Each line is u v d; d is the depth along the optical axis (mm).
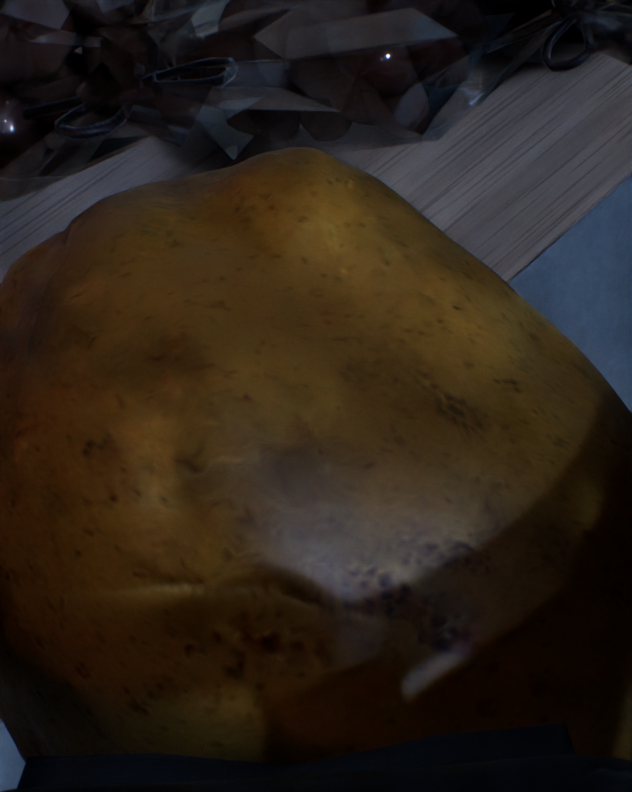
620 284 1694
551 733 71
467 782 66
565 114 482
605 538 122
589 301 1663
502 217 470
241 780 68
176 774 71
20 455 114
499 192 468
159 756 73
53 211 370
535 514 118
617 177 503
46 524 111
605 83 493
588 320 1667
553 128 480
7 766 1273
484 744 71
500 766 67
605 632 119
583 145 490
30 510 113
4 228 362
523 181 474
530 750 70
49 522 111
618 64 496
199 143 394
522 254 478
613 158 501
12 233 364
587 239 1646
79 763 72
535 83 471
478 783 66
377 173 435
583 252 1645
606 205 1659
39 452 112
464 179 457
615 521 124
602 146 496
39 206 367
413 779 67
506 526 116
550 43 296
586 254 1649
